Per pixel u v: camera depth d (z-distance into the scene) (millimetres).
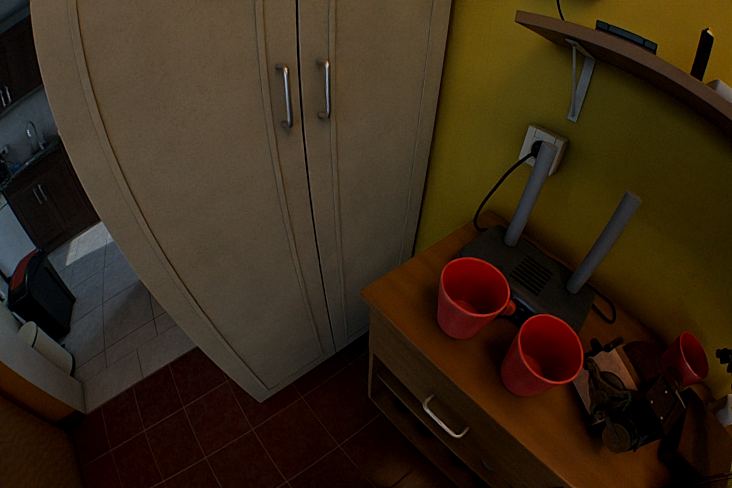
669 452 224
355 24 360
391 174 681
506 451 357
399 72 490
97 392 820
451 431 414
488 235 506
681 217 312
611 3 221
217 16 225
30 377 442
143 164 282
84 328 1035
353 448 903
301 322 798
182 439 810
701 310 316
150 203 321
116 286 1286
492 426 356
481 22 431
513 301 423
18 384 373
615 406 264
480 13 418
